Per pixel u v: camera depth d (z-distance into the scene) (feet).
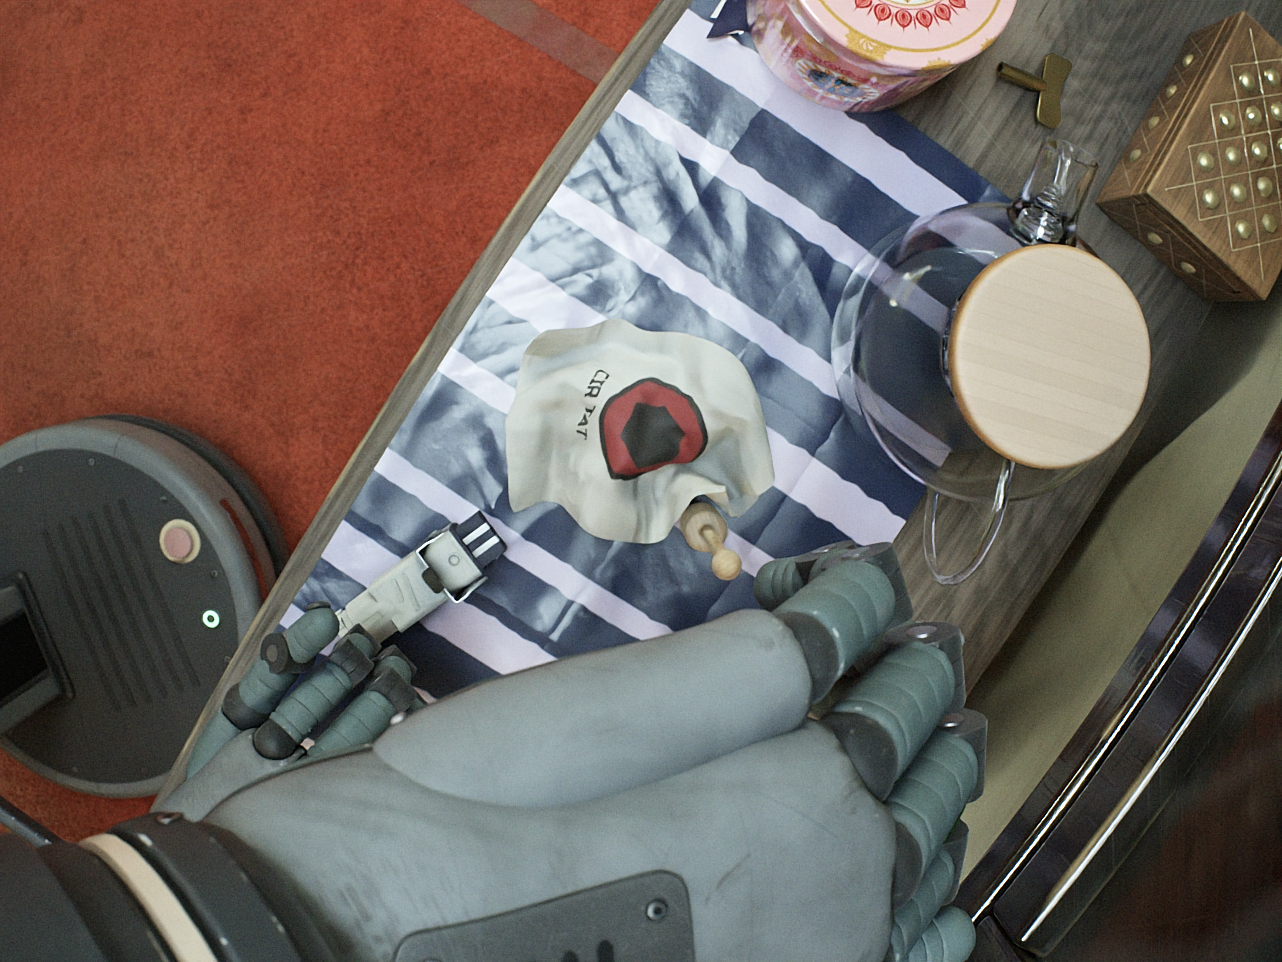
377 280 4.185
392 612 1.672
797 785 0.482
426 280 4.195
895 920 0.574
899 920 0.574
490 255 1.693
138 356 4.172
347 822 0.409
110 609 3.574
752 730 0.484
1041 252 1.312
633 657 0.485
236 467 4.093
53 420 4.185
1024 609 1.812
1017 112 1.699
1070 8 1.678
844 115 1.685
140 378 4.184
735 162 1.687
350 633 1.472
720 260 1.707
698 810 0.460
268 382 4.215
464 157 4.139
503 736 0.446
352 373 4.228
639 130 1.675
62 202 4.067
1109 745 0.893
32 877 0.319
